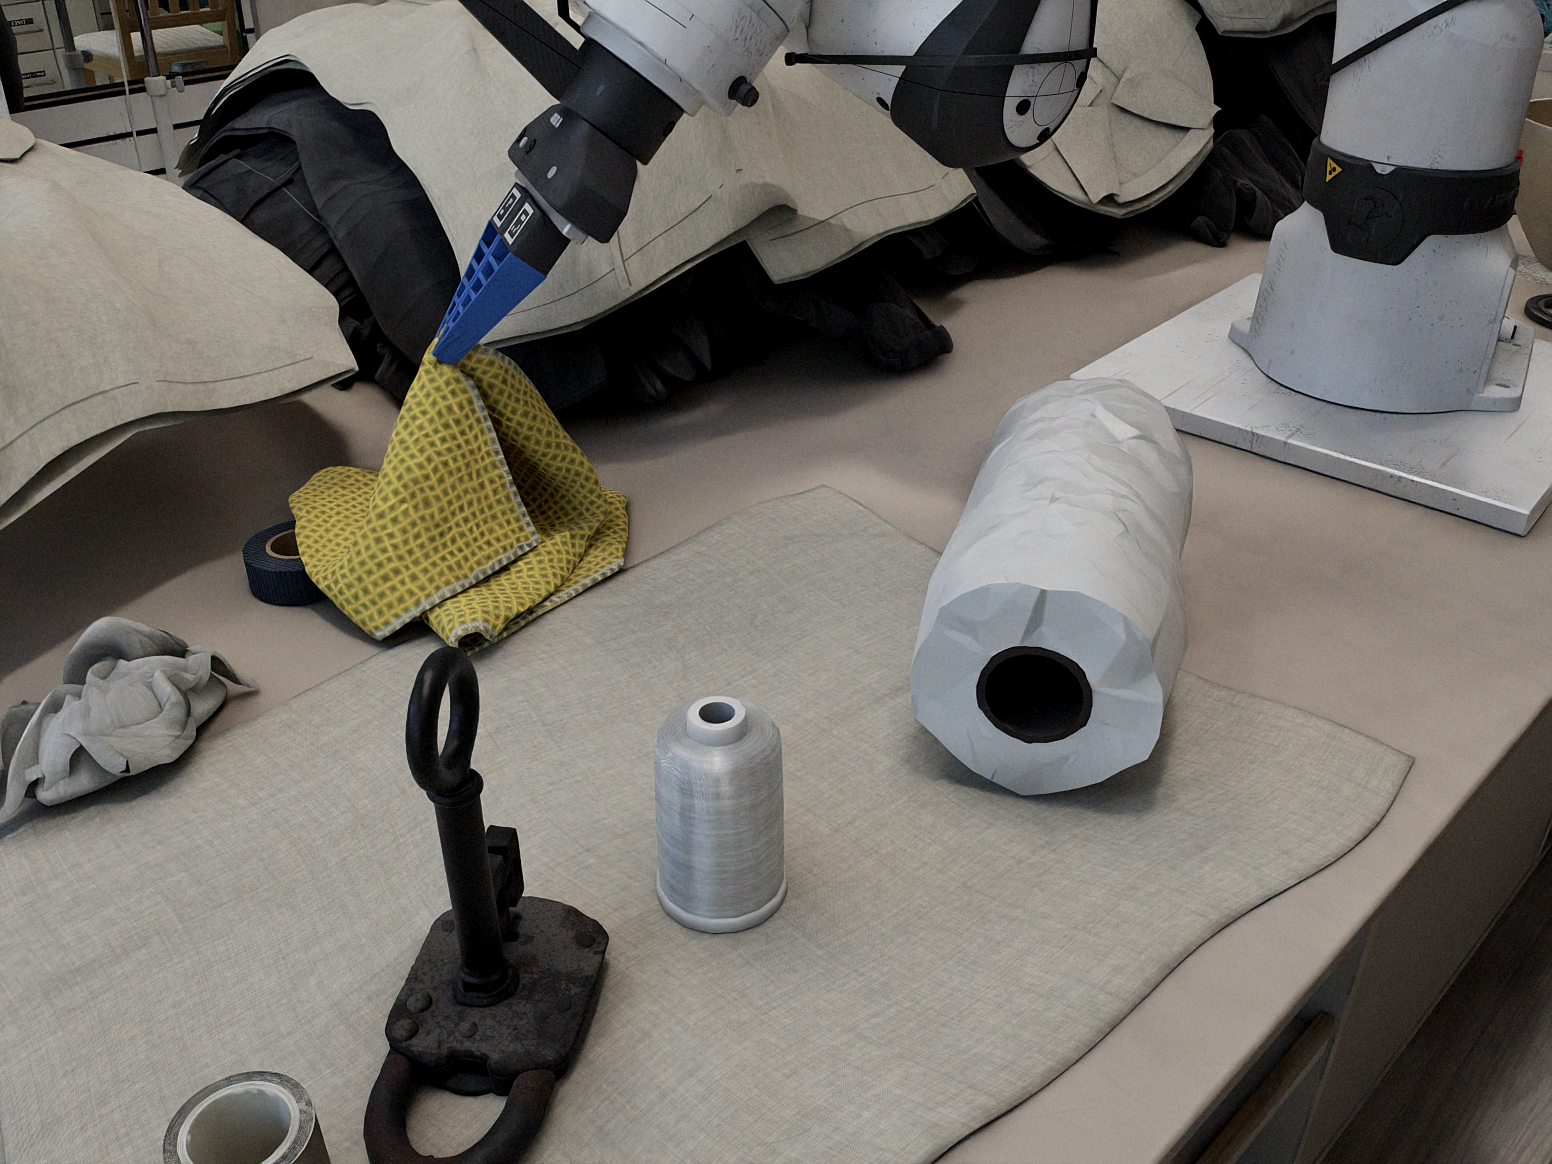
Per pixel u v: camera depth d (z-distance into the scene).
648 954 0.449
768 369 0.891
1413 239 0.757
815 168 0.841
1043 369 0.894
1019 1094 0.399
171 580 0.657
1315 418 0.791
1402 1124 1.352
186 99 3.312
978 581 0.482
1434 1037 1.447
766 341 0.915
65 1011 0.423
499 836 0.421
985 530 0.514
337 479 0.688
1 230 0.632
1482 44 0.705
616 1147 0.384
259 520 0.710
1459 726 0.559
